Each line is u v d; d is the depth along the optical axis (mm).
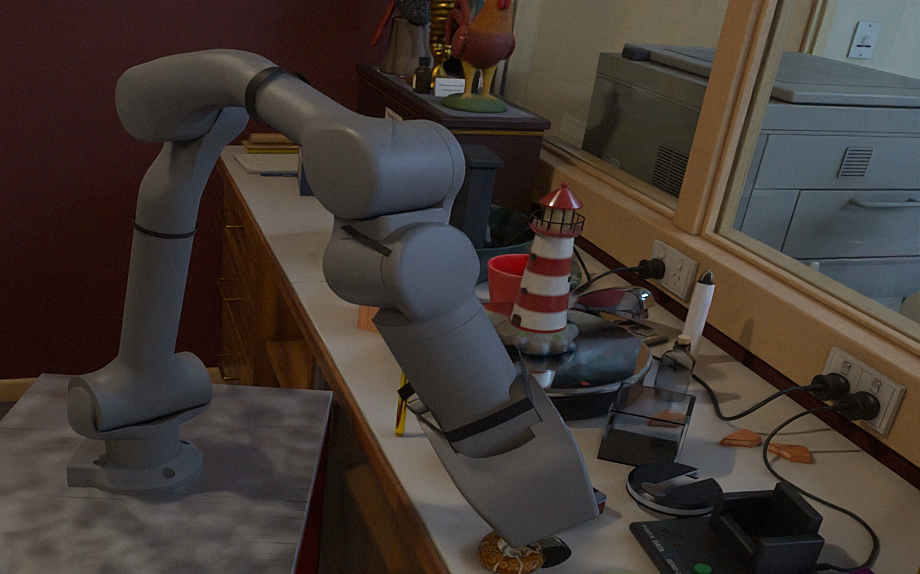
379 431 1076
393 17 2125
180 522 883
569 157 1908
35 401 1065
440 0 1925
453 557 875
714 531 926
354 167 554
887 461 1130
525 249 1524
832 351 1170
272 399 1117
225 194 2281
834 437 1159
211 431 1038
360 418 1100
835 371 1167
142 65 697
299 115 608
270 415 1082
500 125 1755
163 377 891
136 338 853
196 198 778
